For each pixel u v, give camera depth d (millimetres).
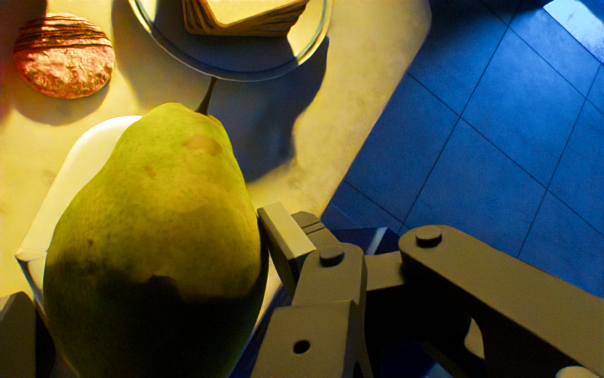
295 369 57
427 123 1369
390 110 1329
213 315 104
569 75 1606
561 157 1543
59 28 375
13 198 359
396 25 508
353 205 1249
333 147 462
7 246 354
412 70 1374
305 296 80
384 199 1285
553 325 60
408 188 1317
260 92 442
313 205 447
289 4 406
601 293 1529
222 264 106
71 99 383
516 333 63
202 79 424
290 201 439
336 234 626
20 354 104
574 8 1654
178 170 115
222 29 385
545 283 68
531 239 1453
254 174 430
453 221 1357
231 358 114
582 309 62
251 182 428
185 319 100
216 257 105
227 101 429
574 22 1645
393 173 1306
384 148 1306
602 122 1635
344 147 466
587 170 1579
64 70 372
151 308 99
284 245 102
